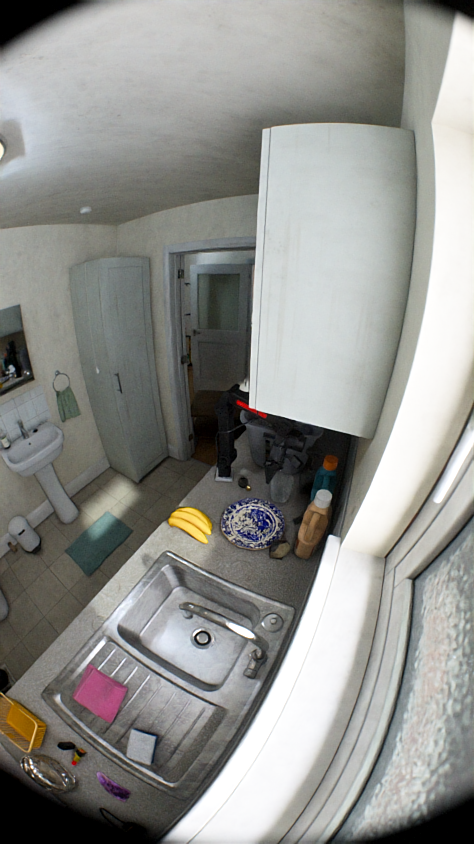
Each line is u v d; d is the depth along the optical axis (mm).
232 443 1073
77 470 1996
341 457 1340
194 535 813
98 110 255
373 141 267
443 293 245
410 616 267
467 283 223
